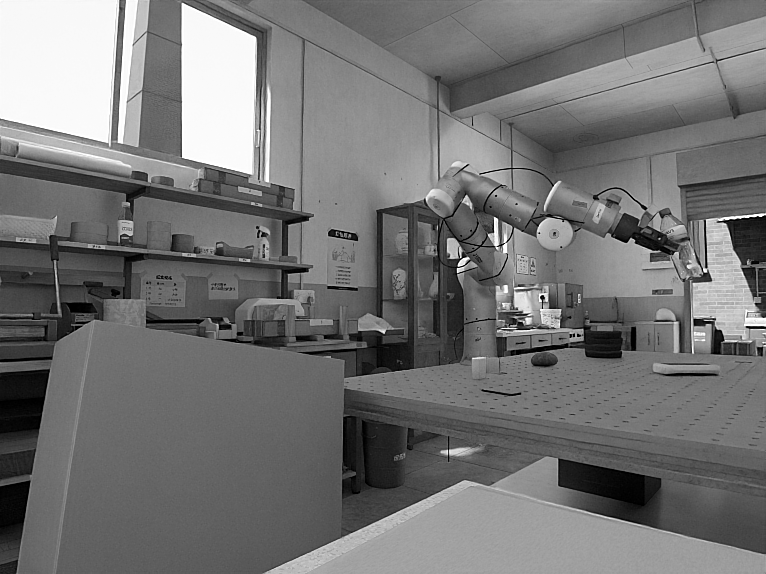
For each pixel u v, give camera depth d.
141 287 2.410
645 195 5.623
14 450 1.458
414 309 3.453
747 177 4.794
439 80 4.363
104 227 2.074
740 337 6.868
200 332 2.351
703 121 5.206
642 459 0.792
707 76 4.192
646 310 5.577
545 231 1.384
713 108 4.860
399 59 4.013
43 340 1.694
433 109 4.356
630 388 1.261
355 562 0.314
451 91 4.548
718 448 0.708
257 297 2.922
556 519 0.378
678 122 5.258
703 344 6.934
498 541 0.343
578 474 1.918
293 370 1.107
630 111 5.005
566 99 4.758
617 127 5.455
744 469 0.692
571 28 3.537
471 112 4.542
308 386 1.128
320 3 3.278
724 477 0.716
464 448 3.376
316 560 0.334
